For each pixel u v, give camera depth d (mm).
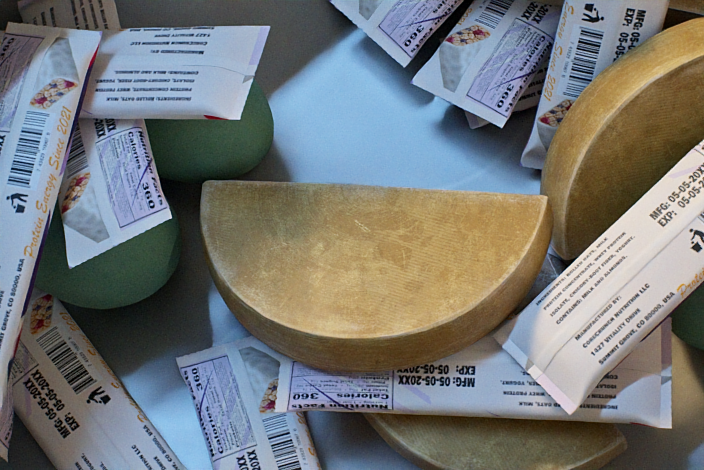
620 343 607
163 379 680
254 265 632
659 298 609
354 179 702
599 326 610
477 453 634
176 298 691
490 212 629
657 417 617
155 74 630
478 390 625
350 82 716
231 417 657
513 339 626
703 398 662
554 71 667
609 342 608
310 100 715
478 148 702
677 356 668
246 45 630
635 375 620
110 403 666
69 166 640
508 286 615
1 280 614
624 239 621
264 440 654
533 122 704
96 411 663
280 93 717
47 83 629
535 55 681
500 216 628
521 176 697
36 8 698
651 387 620
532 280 631
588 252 625
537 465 630
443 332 610
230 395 660
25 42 643
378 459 663
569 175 648
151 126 661
